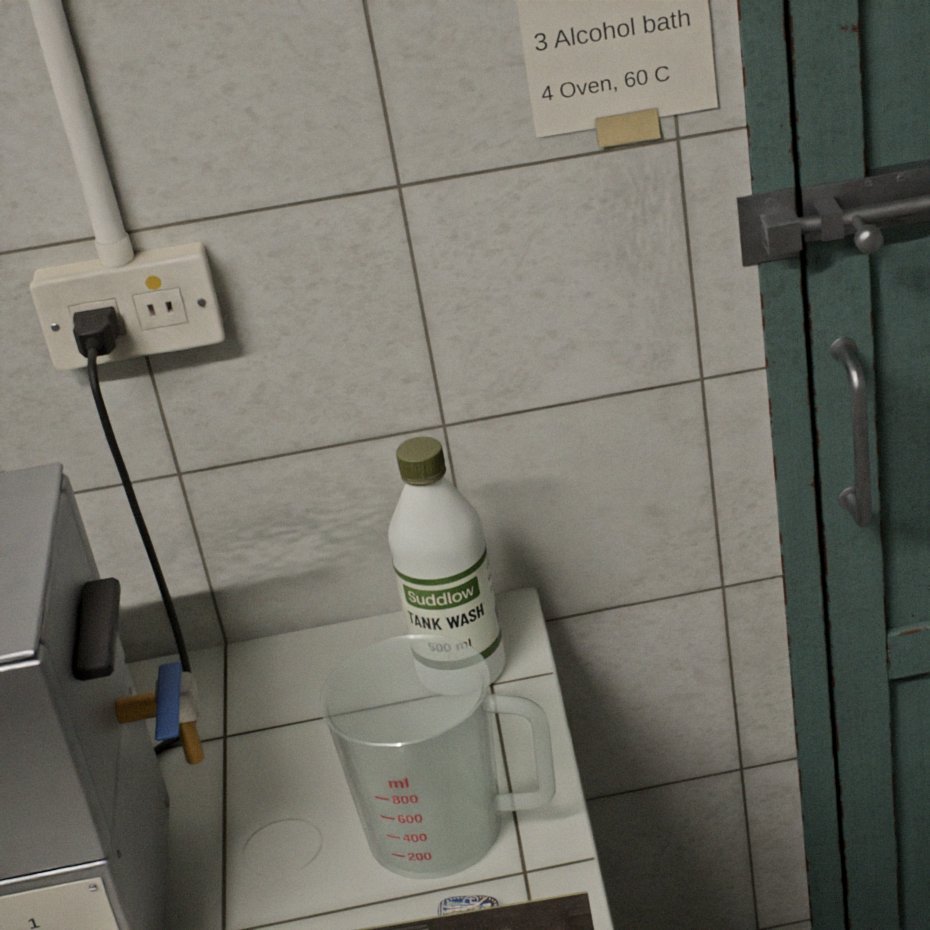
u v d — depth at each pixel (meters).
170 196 1.344
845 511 1.591
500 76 1.340
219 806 1.381
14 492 1.196
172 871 1.331
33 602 1.096
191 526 1.483
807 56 1.379
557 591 1.574
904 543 1.634
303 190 1.358
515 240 1.406
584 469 1.518
